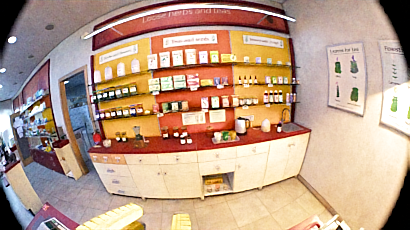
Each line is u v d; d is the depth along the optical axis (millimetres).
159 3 1184
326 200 858
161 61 1280
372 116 392
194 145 1333
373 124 379
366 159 425
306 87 1362
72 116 4381
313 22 868
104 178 1351
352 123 661
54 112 1447
